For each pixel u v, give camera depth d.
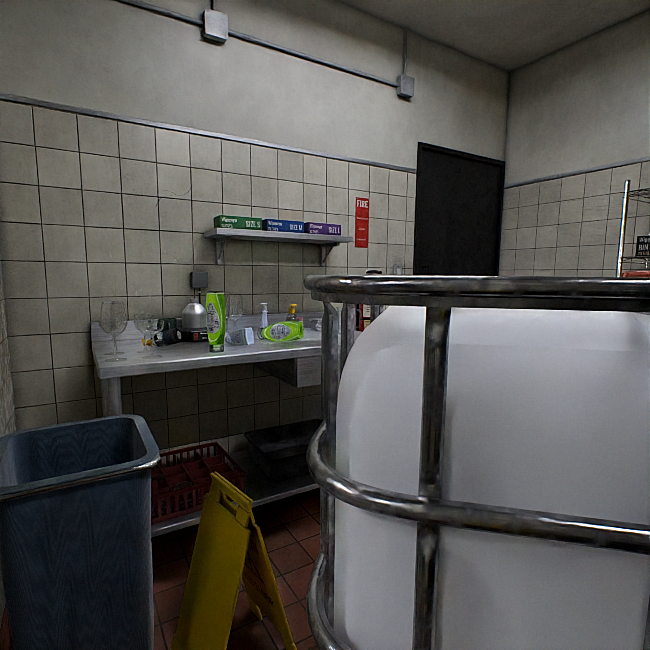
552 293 0.357
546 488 0.414
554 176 2.858
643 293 0.341
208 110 2.020
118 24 1.788
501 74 3.049
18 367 1.746
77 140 1.760
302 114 2.276
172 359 1.507
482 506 0.407
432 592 0.433
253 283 2.243
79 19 1.715
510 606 0.438
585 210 2.701
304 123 2.288
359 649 0.511
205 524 1.265
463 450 0.429
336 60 2.344
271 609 1.281
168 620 1.431
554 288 0.355
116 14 1.780
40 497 0.884
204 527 1.266
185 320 1.915
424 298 0.390
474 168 3.034
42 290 1.758
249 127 2.133
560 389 0.411
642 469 0.392
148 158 1.908
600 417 0.400
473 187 3.052
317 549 1.806
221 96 2.043
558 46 2.737
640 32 2.389
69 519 0.918
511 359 0.431
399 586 0.469
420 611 0.437
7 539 0.869
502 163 3.150
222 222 1.950
